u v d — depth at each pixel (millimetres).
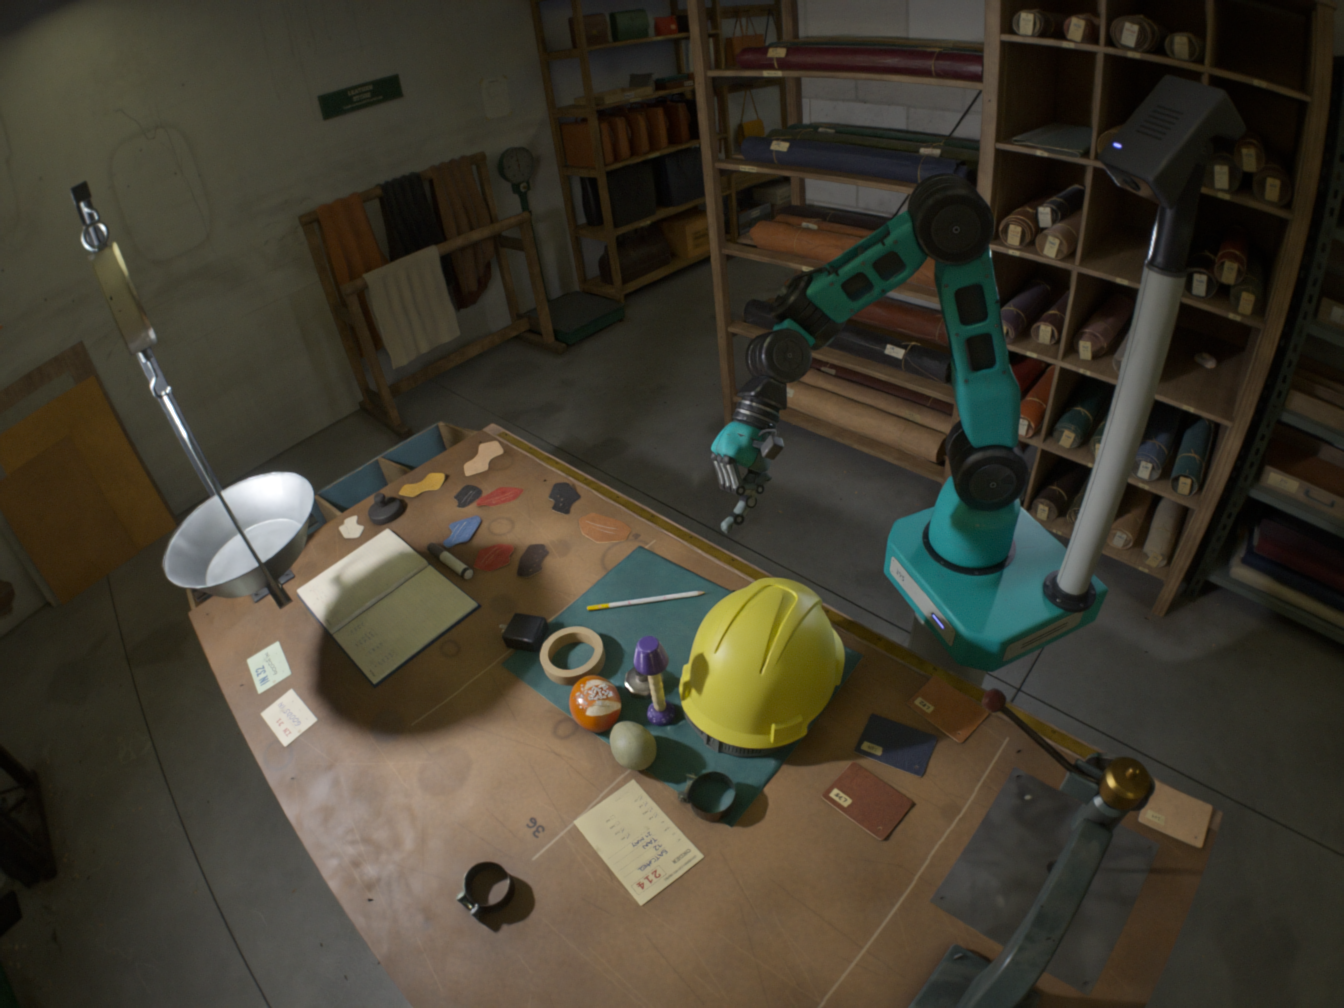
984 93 1578
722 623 892
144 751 1919
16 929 1291
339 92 2854
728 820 833
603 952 709
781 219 2570
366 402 3522
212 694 2120
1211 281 1463
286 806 878
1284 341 1744
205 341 2875
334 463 3240
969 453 963
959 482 979
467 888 767
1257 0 1219
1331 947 1025
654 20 3737
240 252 2843
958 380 903
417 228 3307
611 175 3936
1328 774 1410
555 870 797
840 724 930
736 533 2551
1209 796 1483
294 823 856
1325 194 1411
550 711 995
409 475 1527
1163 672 1826
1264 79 1195
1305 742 1514
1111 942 625
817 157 2125
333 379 3487
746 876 772
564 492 1412
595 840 826
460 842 833
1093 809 596
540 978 686
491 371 3818
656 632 1098
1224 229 1725
